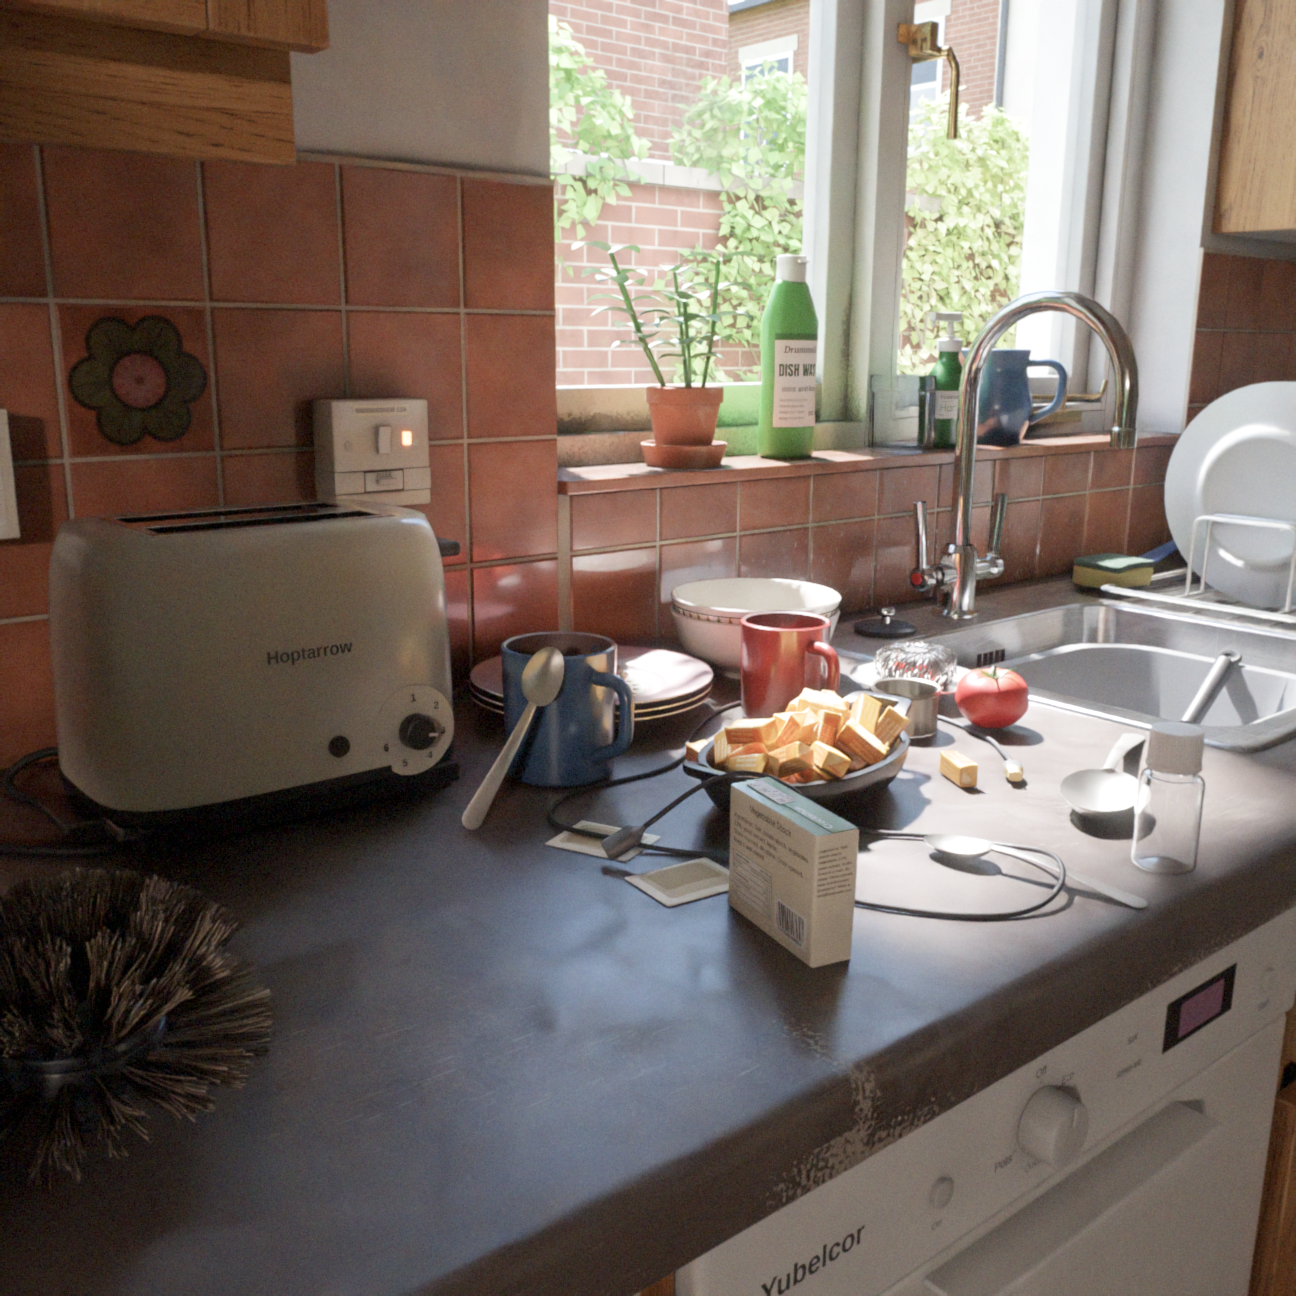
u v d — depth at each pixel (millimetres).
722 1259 560
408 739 836
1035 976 633
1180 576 1737
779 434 1420
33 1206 457
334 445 1002
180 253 935
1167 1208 865
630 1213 467
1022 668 1380
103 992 473
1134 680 1451
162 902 547
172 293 937
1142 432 1918
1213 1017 844
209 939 509
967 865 765
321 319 1013
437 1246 439
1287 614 1514
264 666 774
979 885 736
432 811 847
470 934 671
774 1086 535
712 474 1295
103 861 761
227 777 772
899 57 1525
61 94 606
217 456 982
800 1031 578
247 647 766
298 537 781
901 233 1584
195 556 743
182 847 780
